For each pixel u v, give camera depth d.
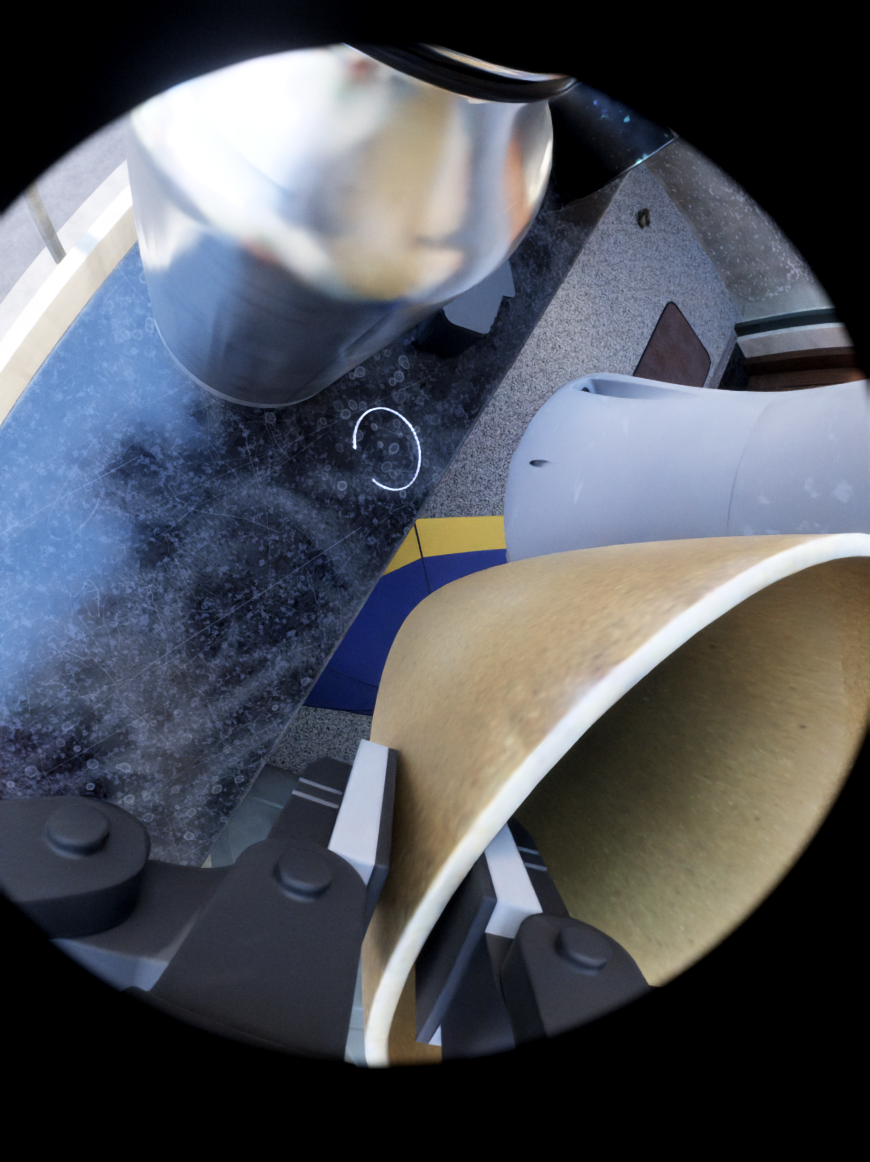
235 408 0.269
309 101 0.072
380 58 0.060
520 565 0.117
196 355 0.197
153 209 0.103
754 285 1.700
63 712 0.253
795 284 1.542
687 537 0.252
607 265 1.500
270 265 0.099
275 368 0.177
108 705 0.264
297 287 0.105
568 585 0.078
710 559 0.060
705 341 1.780
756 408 0.237
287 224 0.090
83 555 0.247
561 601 0.073
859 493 0.165
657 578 0.062
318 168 0.083
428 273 0.107
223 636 0.287
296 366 0.173
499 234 0.109
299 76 0.068
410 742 0.078
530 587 0.089
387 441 0.312
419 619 0.138
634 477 0.279
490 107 0.073
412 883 0.052
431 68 0.062
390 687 0.115
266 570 0.292
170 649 0.275
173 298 0.150
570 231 0.348
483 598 0.102
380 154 0.081
